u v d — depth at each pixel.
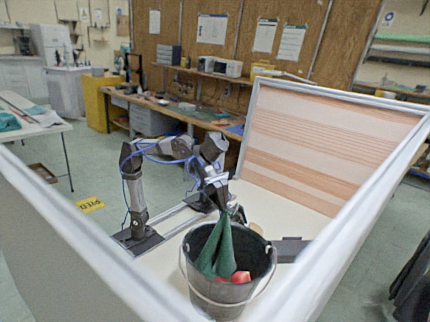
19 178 0.413
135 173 1.088
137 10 3.847
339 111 1.353
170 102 3.412
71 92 4.711
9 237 0.642
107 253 0.301
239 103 3.192
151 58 3.981
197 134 3.850
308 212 1.614
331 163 1.468
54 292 0.493
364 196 0.444
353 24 2.194
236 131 2.599
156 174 3.455
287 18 2.520
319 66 2.470
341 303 1.962
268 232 1.426
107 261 0.282
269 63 2.781
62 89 4.581
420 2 4.761
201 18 3.160
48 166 3.443
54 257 0.390
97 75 4.174
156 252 1.244
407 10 4.907
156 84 4.097
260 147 1.728
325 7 2.286
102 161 3.669
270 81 1.511
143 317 0.236
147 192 3.071
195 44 3.346
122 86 4.044
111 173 3.397
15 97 3.284
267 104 1.594
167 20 3.527
